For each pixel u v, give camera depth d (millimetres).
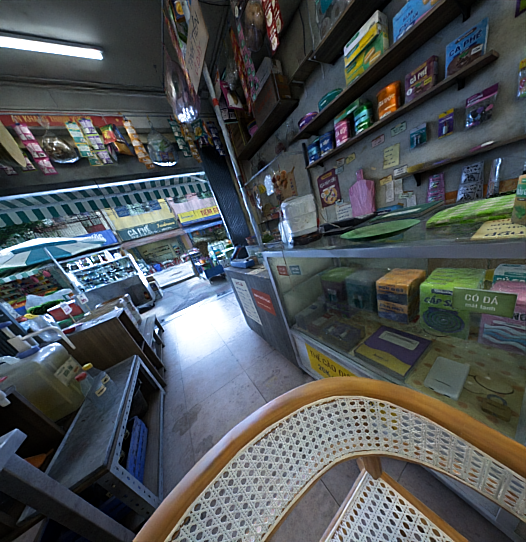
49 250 4368
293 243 640
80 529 433
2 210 2740
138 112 2031
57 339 1034
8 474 353
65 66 1505
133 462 762
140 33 1443
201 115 2362
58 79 1581
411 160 1221
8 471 353
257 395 1069
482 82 886
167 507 213
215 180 2736
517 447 188
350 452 306
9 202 2661
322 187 1865
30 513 494
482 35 792
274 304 967
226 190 2847
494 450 191
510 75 823
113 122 1936
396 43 920
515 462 180
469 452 214
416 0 845
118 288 3416
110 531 473
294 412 284
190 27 544
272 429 274
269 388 1090
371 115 1235
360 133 1290
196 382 1321
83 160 2046
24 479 368
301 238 615
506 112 870
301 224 596
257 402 1027
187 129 2206
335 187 1748
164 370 1551
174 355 1758
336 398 291
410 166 1239
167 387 1362
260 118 1866
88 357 1106
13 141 1477
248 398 1068
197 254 5279
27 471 378
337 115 1355
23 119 1628
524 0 731
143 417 1074
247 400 1057
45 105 1665
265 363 1296
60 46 1350
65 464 600
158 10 1342
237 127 2226
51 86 1605
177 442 946
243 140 2236
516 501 199
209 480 231
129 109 1977
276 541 562
